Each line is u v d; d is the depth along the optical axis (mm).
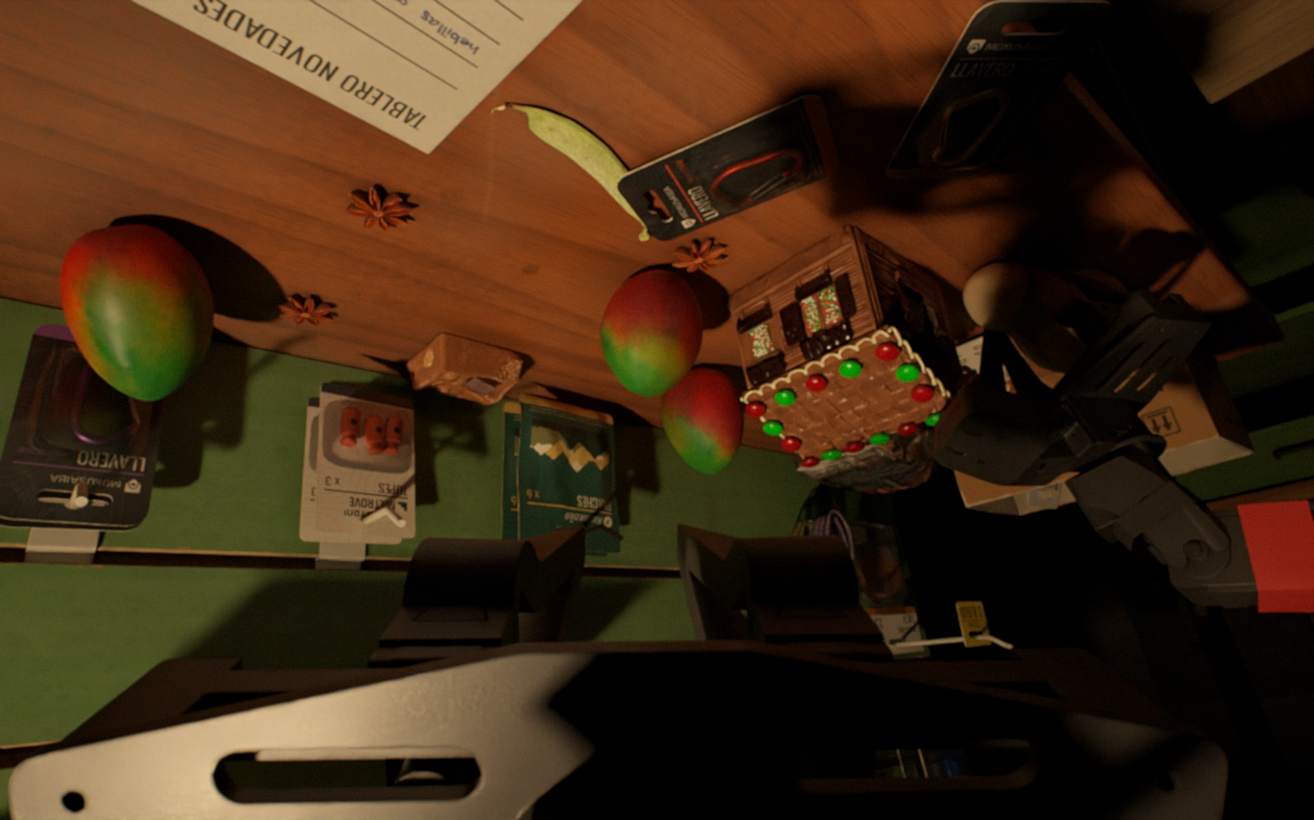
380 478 483
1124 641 4336
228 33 281
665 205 399
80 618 389
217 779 87
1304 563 323
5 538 381
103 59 286
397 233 406
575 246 436
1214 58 580
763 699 87
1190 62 581
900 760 775
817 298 453
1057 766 89
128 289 341
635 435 715
